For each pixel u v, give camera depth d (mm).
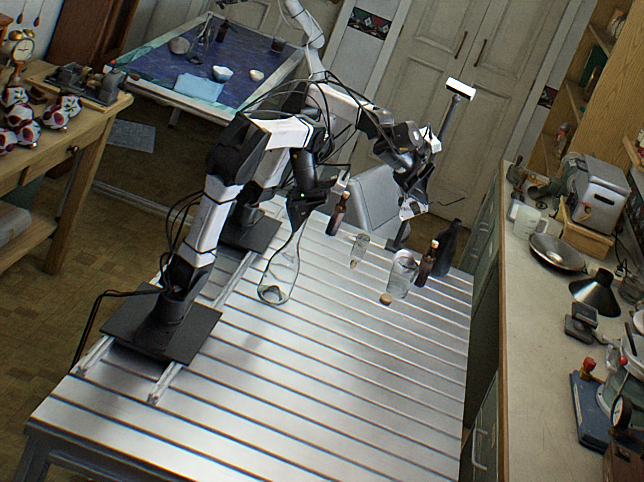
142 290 1804
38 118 2646
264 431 1592
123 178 3952
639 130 3714
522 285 2568
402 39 4783
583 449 1913
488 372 2935
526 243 2885
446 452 1736
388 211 3027
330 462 1583
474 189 4898
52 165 2634
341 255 2325
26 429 1425
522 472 1755
